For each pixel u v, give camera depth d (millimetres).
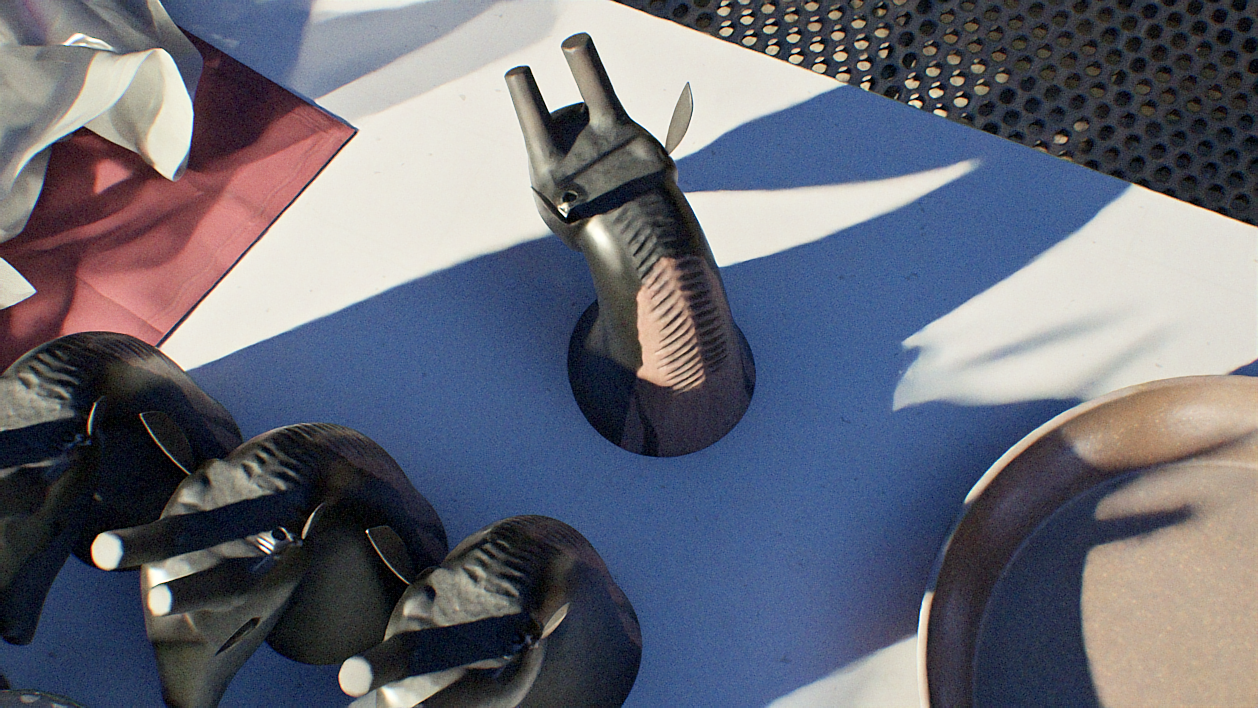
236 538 480
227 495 486
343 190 623
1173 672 533
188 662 491
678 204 525
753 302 599
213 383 592
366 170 626
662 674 545
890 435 577
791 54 1011
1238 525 553
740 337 583
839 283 601
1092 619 542
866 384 585
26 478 487
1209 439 561
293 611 542
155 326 601
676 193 527
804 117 630
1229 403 556
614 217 520
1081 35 1001
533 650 467
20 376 502
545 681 516
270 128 634
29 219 621
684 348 537
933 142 624
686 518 567
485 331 598
